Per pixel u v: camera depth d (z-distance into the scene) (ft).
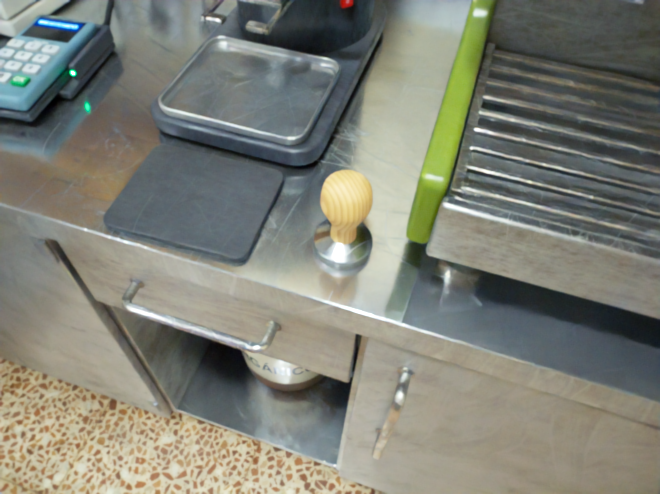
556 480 1.985
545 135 1.553
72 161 1.761
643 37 1.424
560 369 1.349
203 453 3.985
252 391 3.831
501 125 1.576
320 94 1.858
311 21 1.922
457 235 1.216
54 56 1.894
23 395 4.217
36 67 1.825
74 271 2.202
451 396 1.702
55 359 3.432
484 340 1.394
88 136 1.841
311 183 1.733
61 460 3.921
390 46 2.258
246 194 1.658
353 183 1.338
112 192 1.680
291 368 3.413
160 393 3.471
